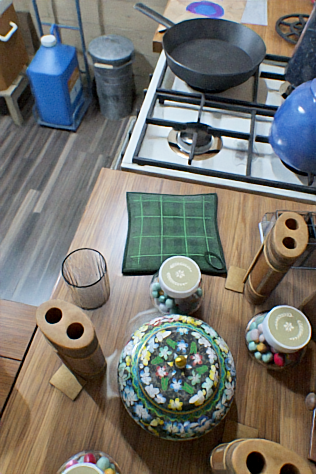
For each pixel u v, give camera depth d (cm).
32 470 45.9
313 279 62.1
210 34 95.7
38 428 48.5
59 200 184.1
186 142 78.4
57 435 48.1
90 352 40.9
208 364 45.0
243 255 64.3
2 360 53.2
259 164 77.9
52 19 203.5
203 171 72.9
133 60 189.4
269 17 112.0
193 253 62.6
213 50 93.3
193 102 85.8
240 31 92.8
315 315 52.0
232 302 59.3
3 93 195.5
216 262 62.1
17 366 52.8
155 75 92.7
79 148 205.1
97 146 206.4
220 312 58.3
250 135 76.9
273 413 50.3
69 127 209.2
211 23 94.2
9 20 187.0
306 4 117.5
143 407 43.7
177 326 48.3
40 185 189.2
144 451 47.4
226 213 69.4
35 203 182.6
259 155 79.4
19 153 201.6
